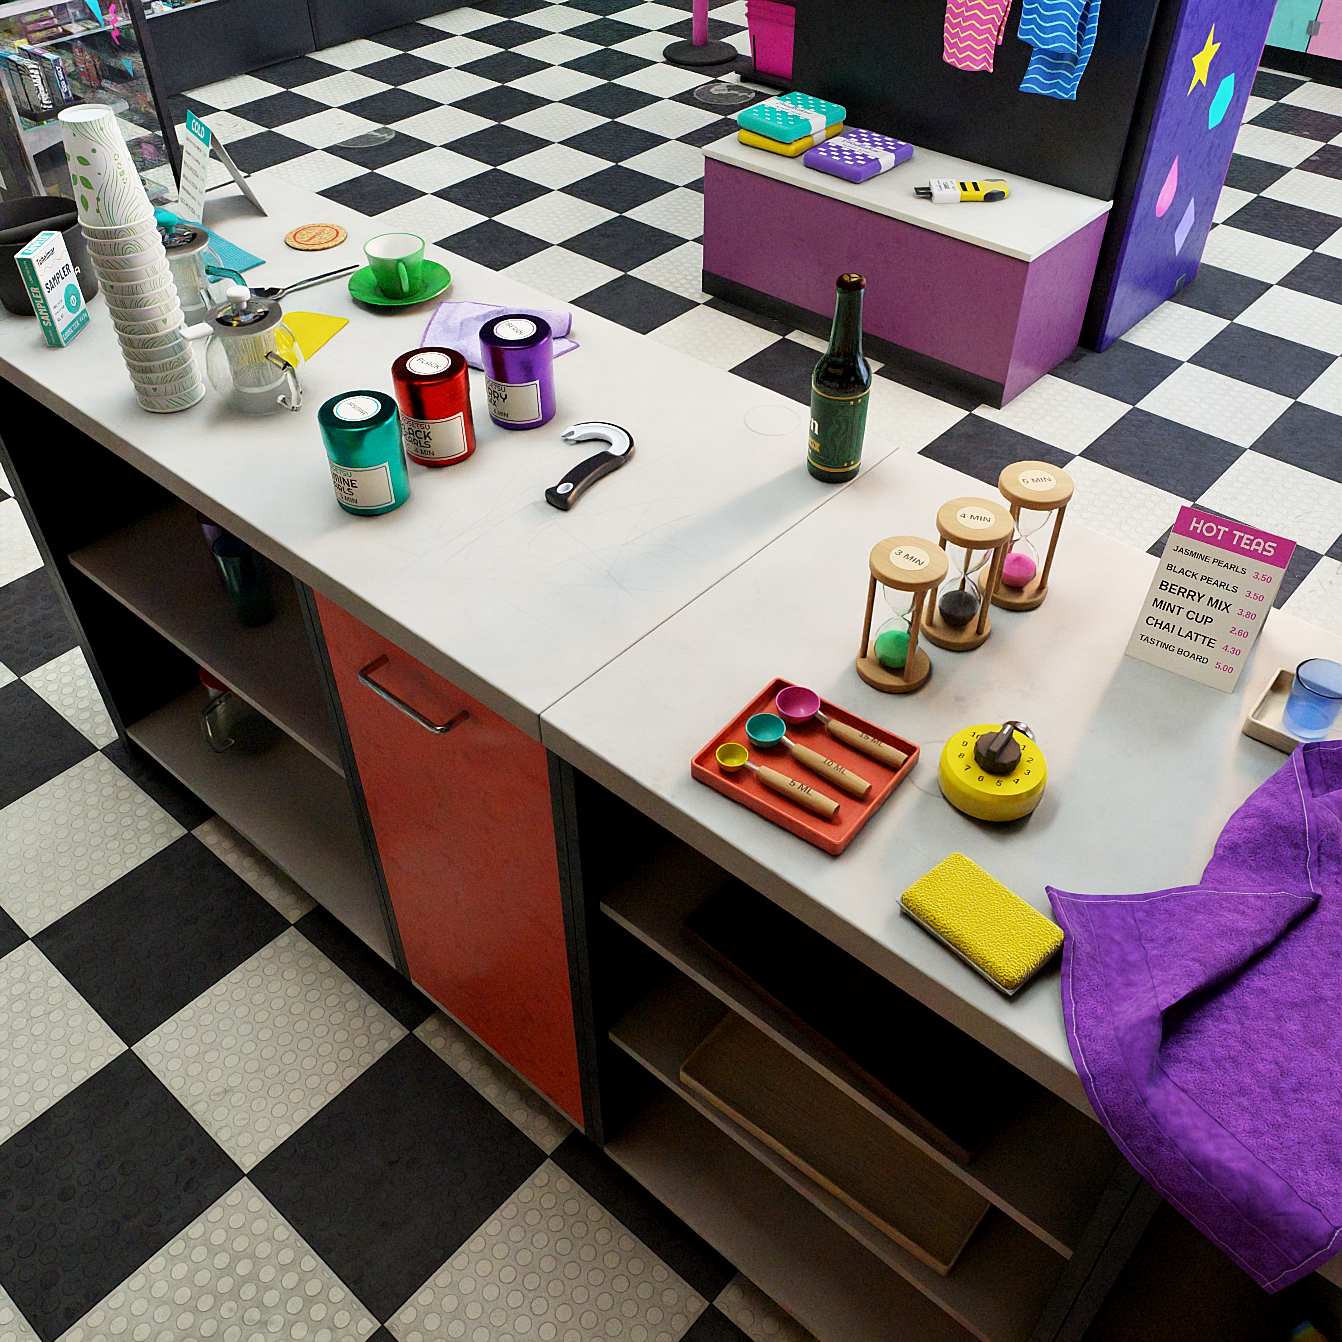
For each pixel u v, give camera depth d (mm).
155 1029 1945
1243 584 1121
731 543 1322
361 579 1281
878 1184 1389
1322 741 1072
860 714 1137
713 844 1049
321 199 1971
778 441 1463
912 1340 1521
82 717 2441
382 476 1332
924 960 946
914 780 1078
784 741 1086
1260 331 3532
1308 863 994
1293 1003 913
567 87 5005
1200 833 1034
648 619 1234
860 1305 1550
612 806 1285
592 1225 1721
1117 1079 863
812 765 1070
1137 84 2971
